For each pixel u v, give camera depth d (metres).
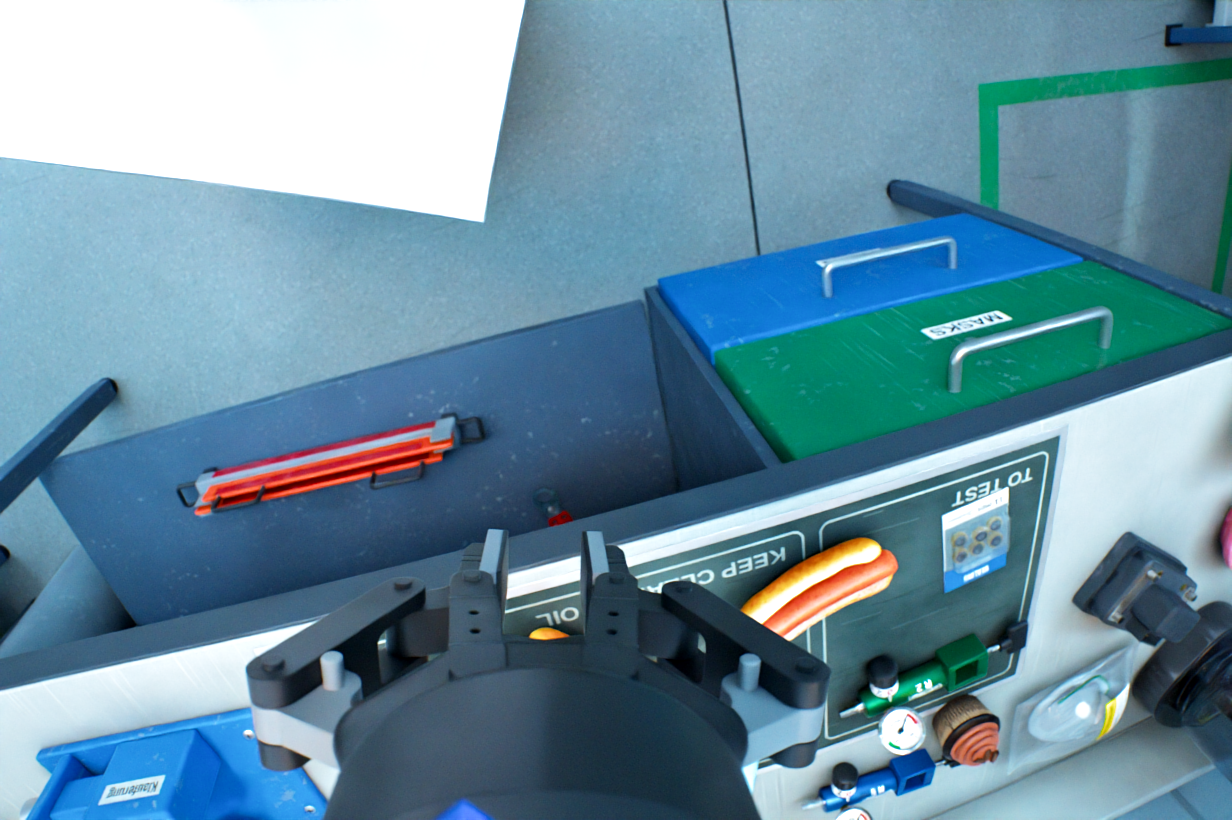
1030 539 0.557
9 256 1.054
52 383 1.170
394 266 1.226
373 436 1.045
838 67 1.217
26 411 1.180
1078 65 1.294
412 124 0.414
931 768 0.648
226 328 1.206
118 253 1.101
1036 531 0.554
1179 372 0.514
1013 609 0.596
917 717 0.558
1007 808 0.738
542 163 1.199
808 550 0.505
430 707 0.098
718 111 1.216
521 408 1.104
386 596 0.176
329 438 1.060
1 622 1.369
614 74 1.154
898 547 0.524
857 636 0.561
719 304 0.872
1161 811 0.705
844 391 0.632
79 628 1.115
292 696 0.137
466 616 0.159
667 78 1.173
